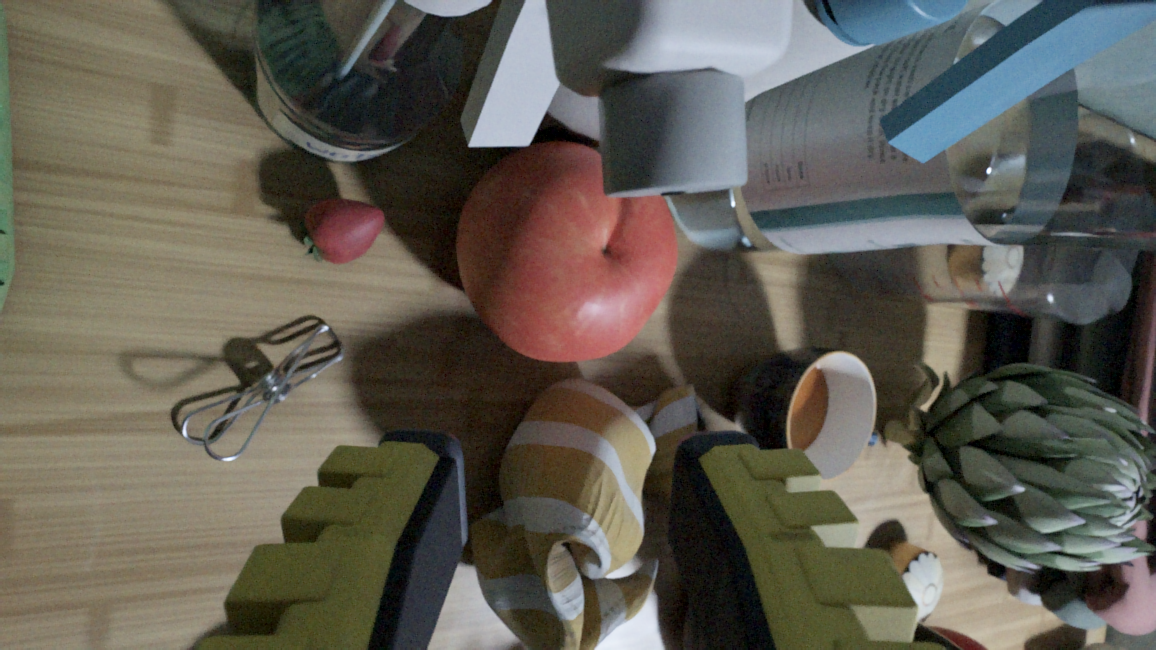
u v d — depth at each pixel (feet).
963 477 1.081
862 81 0.713
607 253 0.737
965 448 1.088
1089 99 1.342
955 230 0.684
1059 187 0.744
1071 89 0.733
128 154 0.706
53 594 0.715
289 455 0.817
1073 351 1.359
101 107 0.691
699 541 0.303
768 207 0.849
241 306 0.774
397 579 0.252
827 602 0.234
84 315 0.702
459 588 0.946
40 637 0.714
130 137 0.705
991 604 1.662
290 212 0.789
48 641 0.717
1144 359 1.266
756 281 1.160
